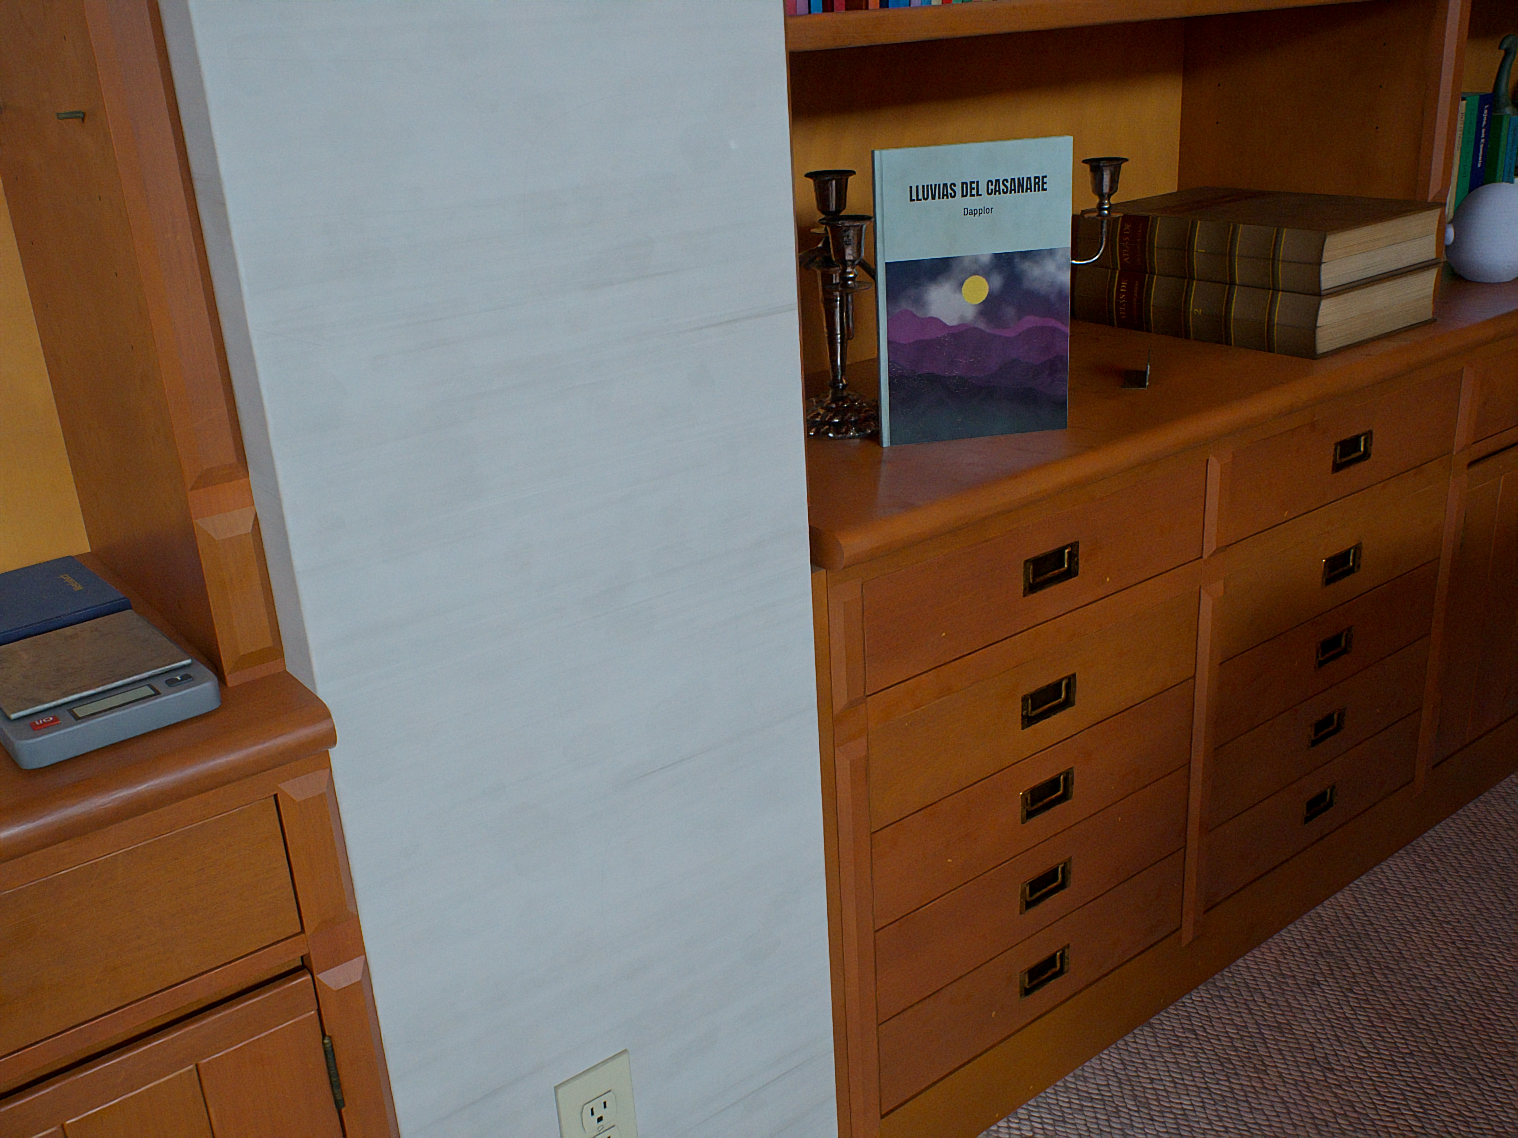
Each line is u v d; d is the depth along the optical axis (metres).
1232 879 1.839
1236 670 1.718
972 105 1.829
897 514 1.286
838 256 1.357
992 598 1.414
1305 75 1.911
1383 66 1.826
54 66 0.972
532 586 1.086
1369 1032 1.757
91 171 0.968
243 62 0.867
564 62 0.993
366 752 1.037
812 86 1.671
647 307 1.085
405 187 0.948
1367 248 1.719
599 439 1.089
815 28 1.188
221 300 0.940
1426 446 1.858
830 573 1.272
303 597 0.978
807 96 1.670
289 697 1.005
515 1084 1.201
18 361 1.239
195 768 0.939
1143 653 1.593
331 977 1.064
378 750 1.042
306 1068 1.076
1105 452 1.432
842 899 1.392
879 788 1.385
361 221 0.935
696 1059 1.324
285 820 1.012
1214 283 1.780
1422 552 1.924
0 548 1.268
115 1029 0.976
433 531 1.024
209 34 0.852
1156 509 1.540
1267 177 1.994
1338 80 1.877
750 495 1.192
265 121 0.883
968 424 1.479
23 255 1.207
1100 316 1.931
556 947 1.190
